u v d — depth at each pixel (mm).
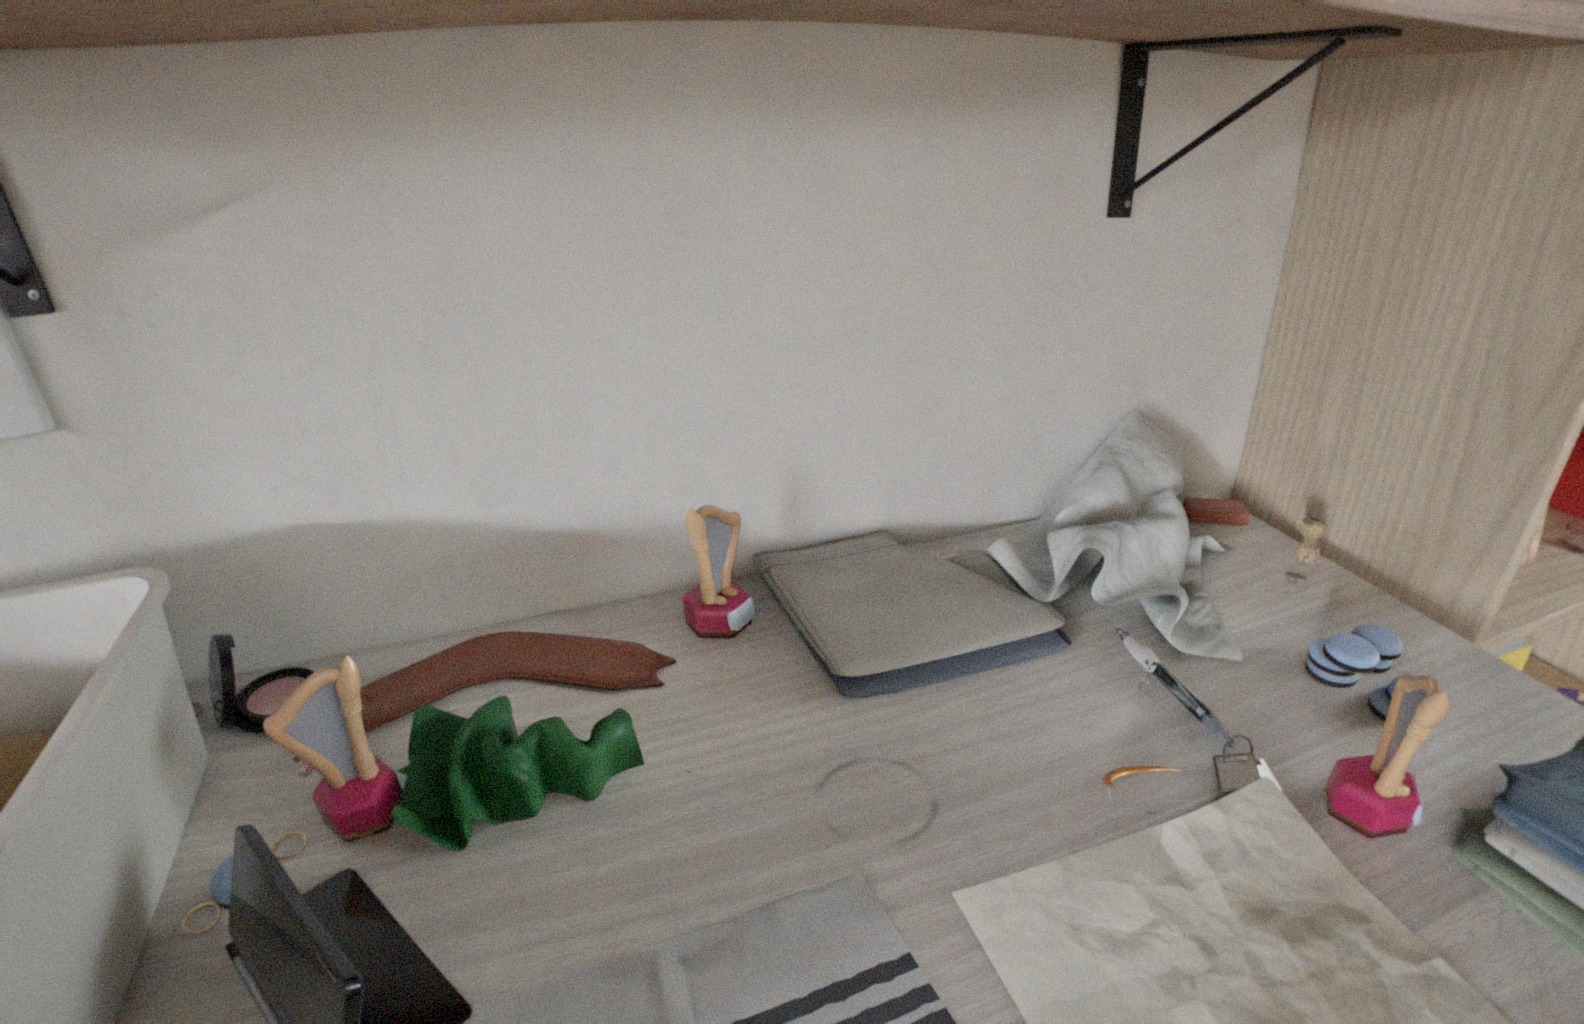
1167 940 374
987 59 556
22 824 274
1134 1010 343
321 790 432
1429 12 375
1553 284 522
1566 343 522
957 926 389
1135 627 614
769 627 622
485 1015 343
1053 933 382
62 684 448
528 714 534
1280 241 729
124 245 425
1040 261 651
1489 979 341
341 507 547
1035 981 359
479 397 548
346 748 431
